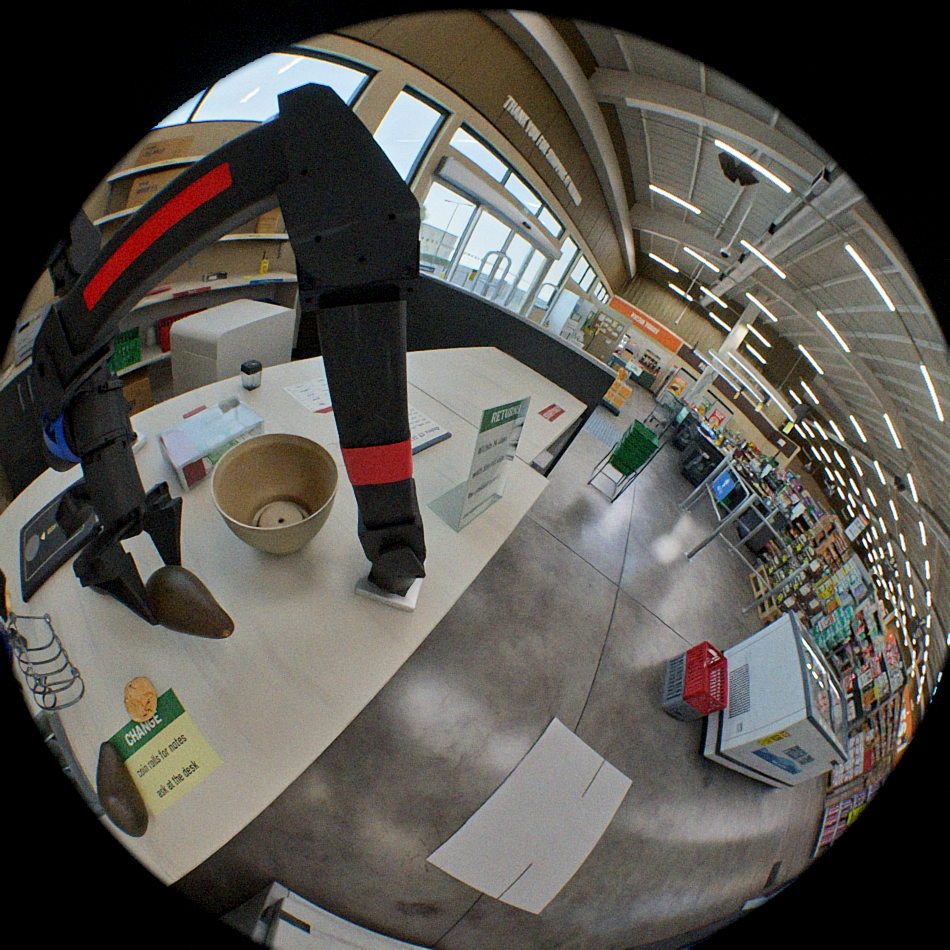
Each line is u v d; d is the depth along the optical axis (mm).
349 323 128
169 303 967
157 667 165
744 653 1409
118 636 148
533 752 1000
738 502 4528
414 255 109
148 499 174
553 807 814
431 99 875
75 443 80
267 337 995
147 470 294
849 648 2743
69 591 111
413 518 267
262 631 268
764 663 1171
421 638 351
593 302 8654
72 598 111
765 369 9028
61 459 68
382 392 165
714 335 9840
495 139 1661
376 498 231
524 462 751
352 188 67
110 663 120
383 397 168
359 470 203
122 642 148
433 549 456
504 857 594
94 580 82
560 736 1085
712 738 1124
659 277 9880
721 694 1338
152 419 348
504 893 440
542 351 1385
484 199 2352
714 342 10020
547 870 553
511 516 582
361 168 61
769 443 10012
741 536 4261
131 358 796
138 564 216
